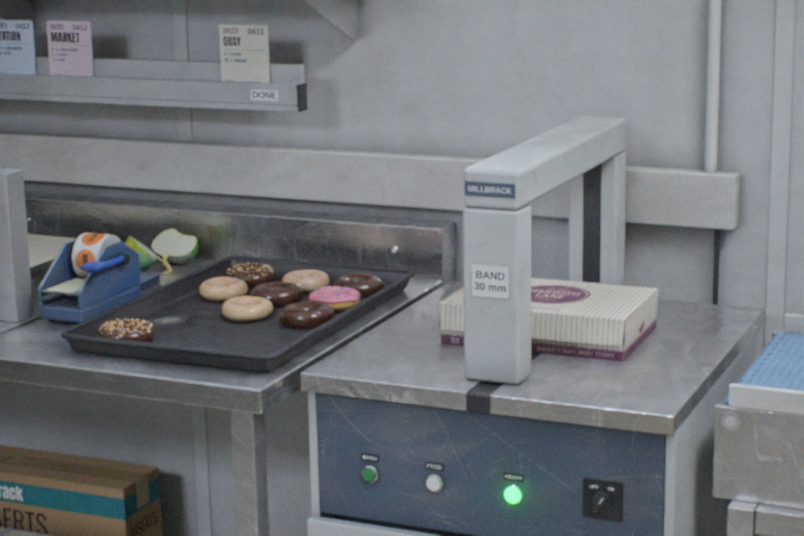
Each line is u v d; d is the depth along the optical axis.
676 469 2.381
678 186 2.938
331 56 3.202
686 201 2.939
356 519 2.682
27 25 3.315
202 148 3.320
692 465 2.475
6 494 3.476
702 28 2.898
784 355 2.666
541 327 2.631
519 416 2.432
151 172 3.383
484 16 3.057
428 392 2.485
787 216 2.911
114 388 2.596
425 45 3.118
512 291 2.452
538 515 2.479
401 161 3.148
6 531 3.442
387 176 3.167
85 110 3.462
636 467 2.396
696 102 2.932
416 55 3.130
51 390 3.667
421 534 2.556
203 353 2.583
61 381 2.636
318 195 3.237
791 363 2.621
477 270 2.466
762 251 2.944
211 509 3.562
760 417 2.411
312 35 3.209
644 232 3.025
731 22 2.875
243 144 3.316
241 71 3.140
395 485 2.568
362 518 2.607
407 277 3.027
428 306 2.947
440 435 2.516
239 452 2.570
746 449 2.431
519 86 3.060
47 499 3.436
